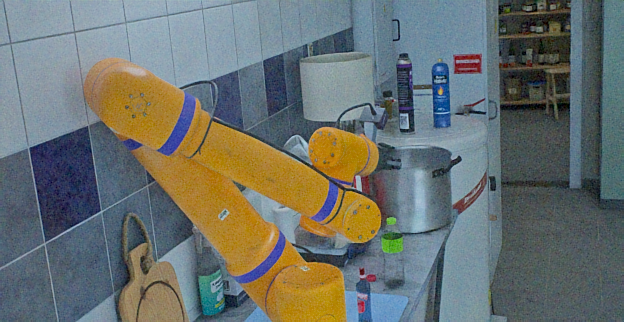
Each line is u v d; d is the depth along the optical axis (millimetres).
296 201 1581
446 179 2638
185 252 2076
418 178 2579
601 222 5161
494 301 4145
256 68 2517
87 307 1665
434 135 2960
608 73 5092
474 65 3851
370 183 3038
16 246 1453
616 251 4662
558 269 4479
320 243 2350
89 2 1661
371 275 2292
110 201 1742
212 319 2118
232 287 2169
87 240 1662
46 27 1528
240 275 1709
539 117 8463
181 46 2044
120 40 1774
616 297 4067
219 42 2259
